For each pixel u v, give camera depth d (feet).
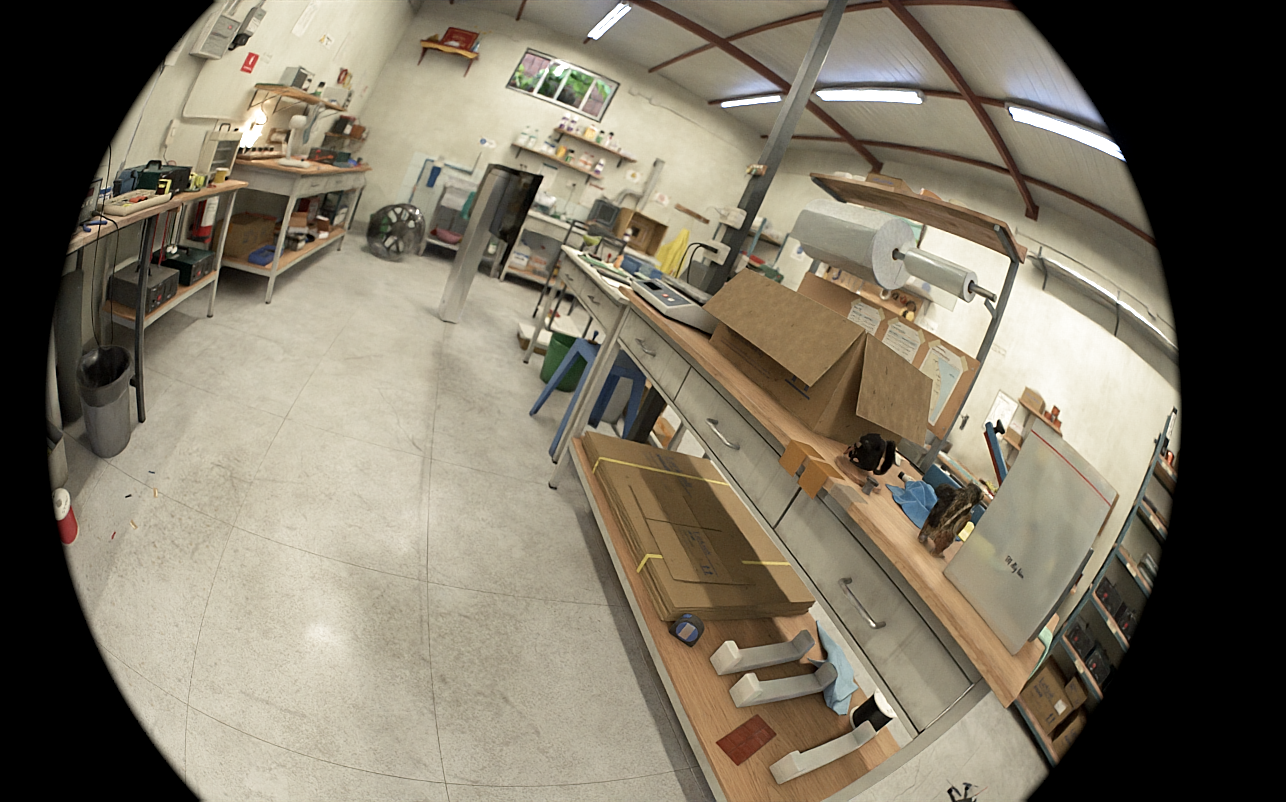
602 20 10.626
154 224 2.178
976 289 3.058
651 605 3.613
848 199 5.066
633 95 15.107
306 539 3.399
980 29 2.964
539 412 7.887
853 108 9.885
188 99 2.655
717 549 4.355
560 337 9.431
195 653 1.713
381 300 9.354
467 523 4.736
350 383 5.981
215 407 3.954
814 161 15.463
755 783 2.177
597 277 6.510
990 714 4.114
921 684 1.414
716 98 15.060
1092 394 5.262
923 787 2.765
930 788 2.727
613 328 5.928
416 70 12.351
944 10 3.242
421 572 3.835
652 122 15.841
